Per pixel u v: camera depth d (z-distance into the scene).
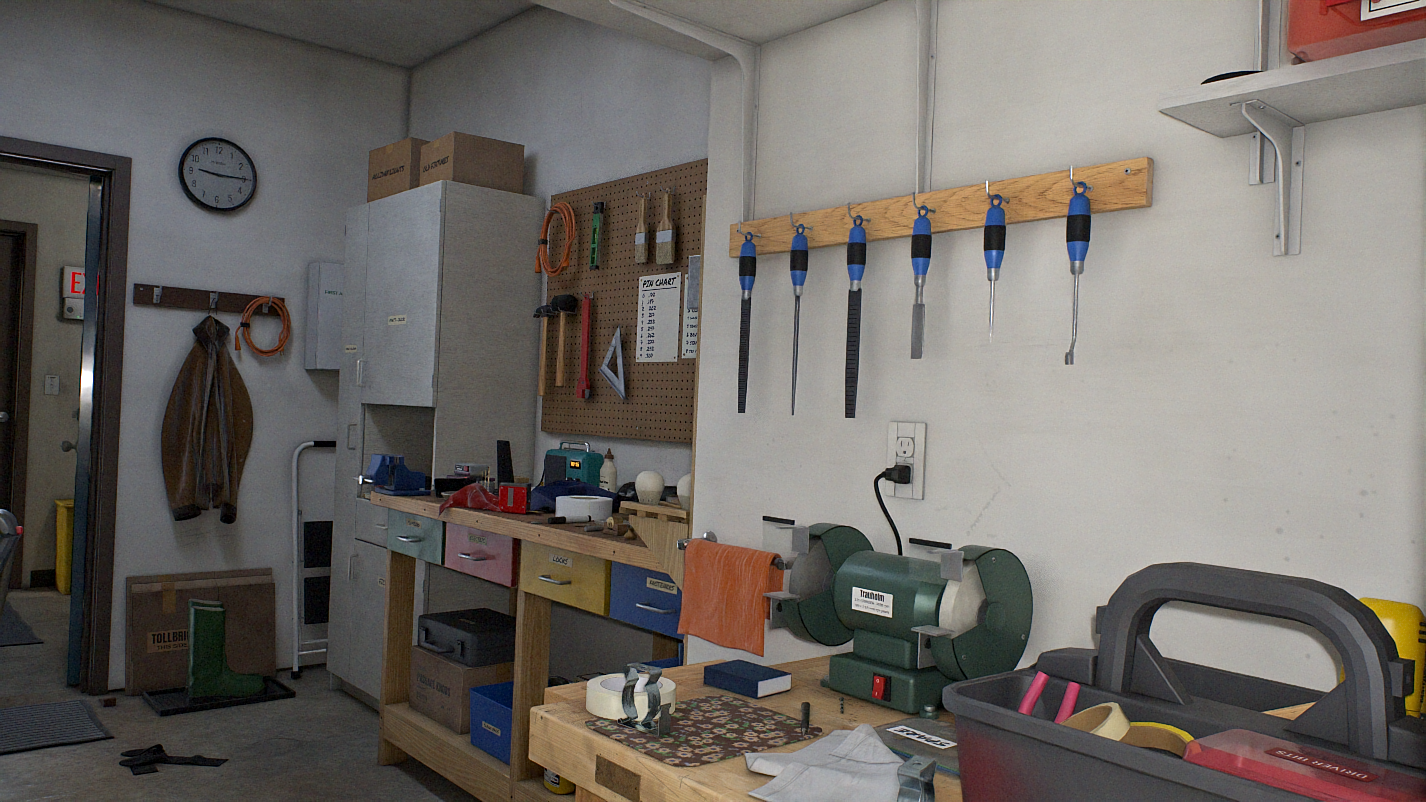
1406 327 1.100
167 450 4.227
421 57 4.718
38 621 5.341
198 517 4.347
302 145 4.585
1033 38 1.452
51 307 6.252
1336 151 1.157
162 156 4.228
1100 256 1.365
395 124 4.857
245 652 4.403
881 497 1.629
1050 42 1.432
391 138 4.846
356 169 4.743
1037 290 1.434
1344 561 1.137
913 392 1.589
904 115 1.621
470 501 3.028
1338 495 1.143
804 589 1.503
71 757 3.418
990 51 1.505
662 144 3.407
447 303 3.696
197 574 4.341
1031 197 1.425
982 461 1.491
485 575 2.937
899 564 1.418
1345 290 1.145
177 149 4.263
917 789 0.929
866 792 1.049
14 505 6.145
